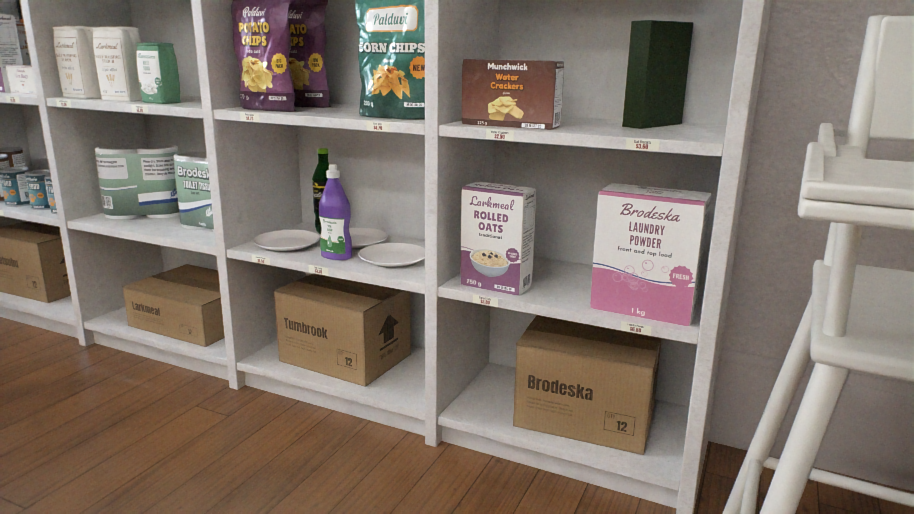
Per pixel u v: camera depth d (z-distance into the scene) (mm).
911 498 1057
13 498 1350
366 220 1823
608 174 1500
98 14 1906
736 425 1530
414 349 1836
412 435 1575
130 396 1737
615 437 1384
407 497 1360
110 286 2062
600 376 1359
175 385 1794
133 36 1722
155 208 1927
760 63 1226
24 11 1743
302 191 1893
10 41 1937
